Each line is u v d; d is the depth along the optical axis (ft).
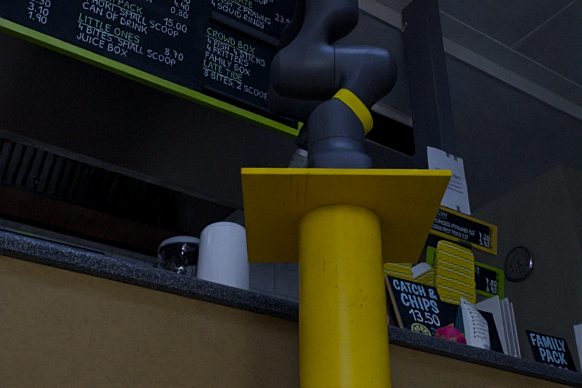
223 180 12.701
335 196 4.110
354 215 4.162
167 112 12.617
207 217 14.277
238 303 5.204
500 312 8.845
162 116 12.519
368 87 4.737
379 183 3.993
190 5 9.826
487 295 10.297
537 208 17.233
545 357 8.555
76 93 11.722
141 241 14.599
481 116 15.379
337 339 3.797
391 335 5.905
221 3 10.162
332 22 4.904
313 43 4.823
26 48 11.542
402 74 14.165
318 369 3.766
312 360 3.815
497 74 14.386
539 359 8.478
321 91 4.836
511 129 15.800
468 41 13.957
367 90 4.732
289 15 10.863
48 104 11.348
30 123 11.037
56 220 13.777
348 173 3.914
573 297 15.748
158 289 4.959
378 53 4.826
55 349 4.409
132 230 14.384
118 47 8.928
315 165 4.127
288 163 16.868
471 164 16.993
